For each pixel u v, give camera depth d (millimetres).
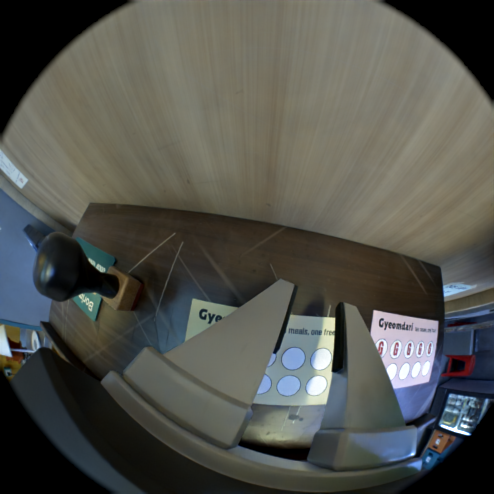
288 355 75
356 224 86
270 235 103
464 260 70
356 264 96
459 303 169
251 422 59
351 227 90
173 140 56
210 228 104
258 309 53
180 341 78
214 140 56
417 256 95
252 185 78
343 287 90
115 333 75
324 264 96
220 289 90
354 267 95
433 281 89
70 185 90
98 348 69
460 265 79
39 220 212
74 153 53
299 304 87
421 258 95
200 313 83
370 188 59
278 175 69
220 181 79
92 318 75
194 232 103
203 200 97
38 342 269
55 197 117
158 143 57
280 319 51
